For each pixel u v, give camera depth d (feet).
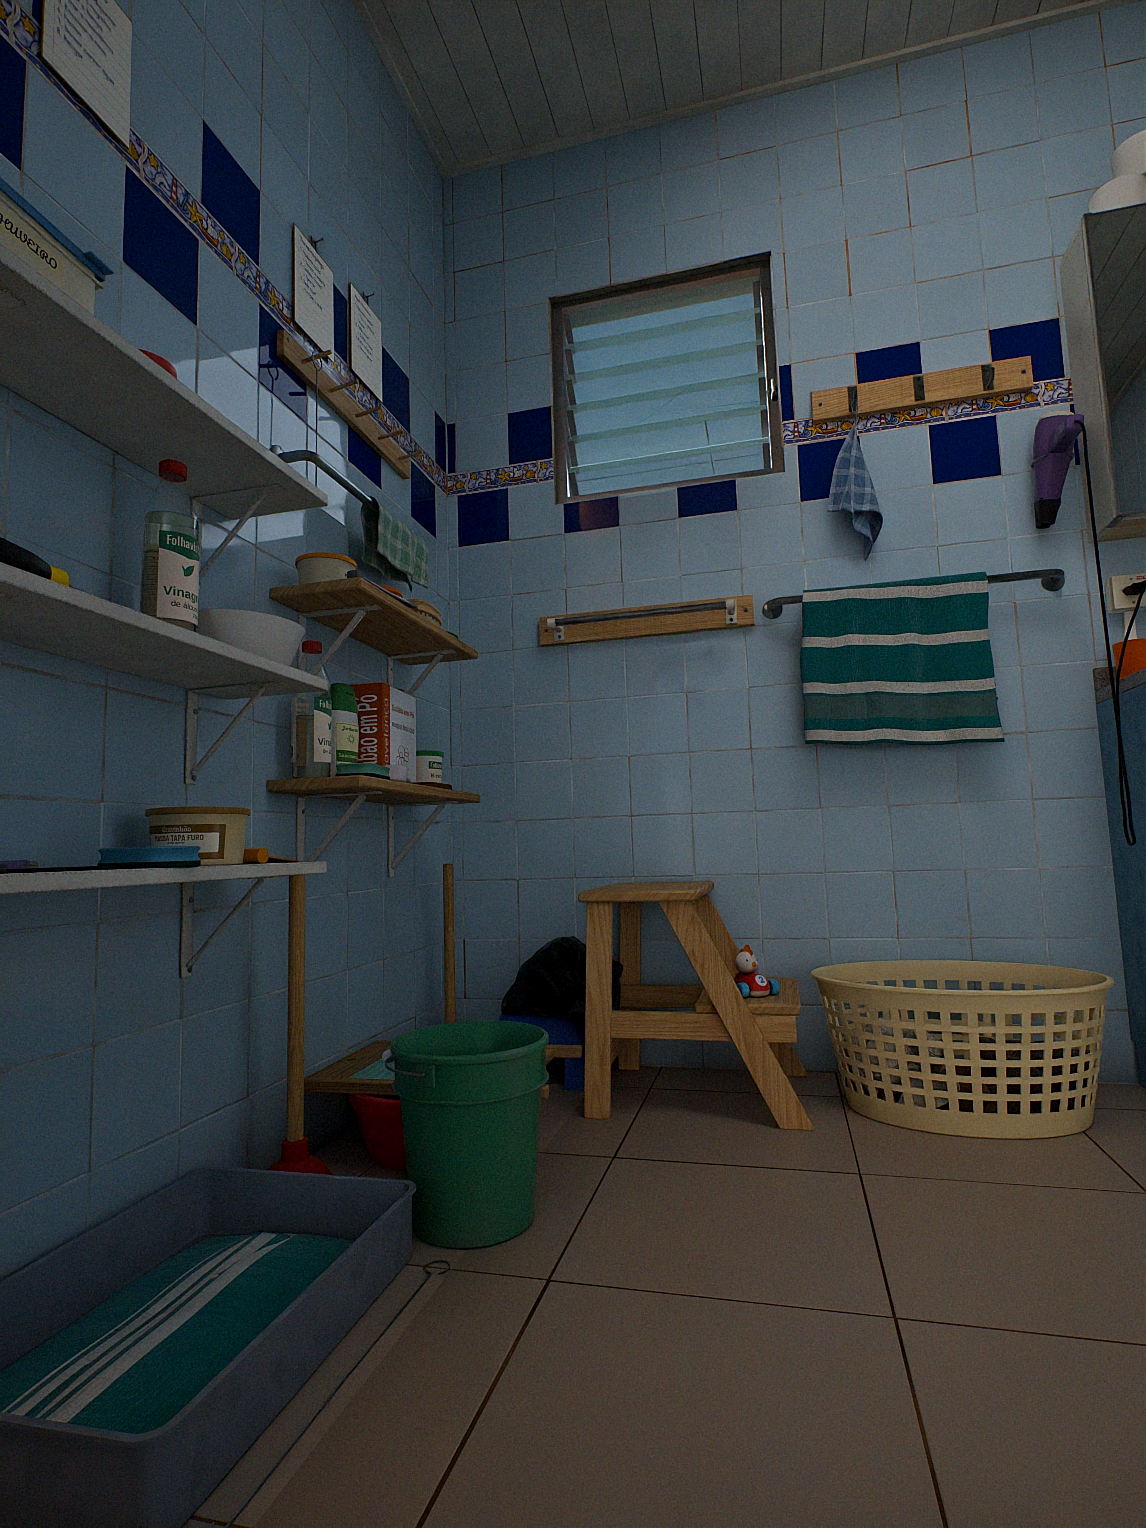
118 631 2.903
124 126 3.694
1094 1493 2.102
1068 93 6.286
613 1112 5.247
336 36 5.779
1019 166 6.327
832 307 6.591
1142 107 6.138
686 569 6.681
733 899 6.316
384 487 6.108
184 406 3.217
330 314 5.422
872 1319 2.894
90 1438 2.011
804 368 6.600
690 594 6.651
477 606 7.130
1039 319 6.174
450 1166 3.510
